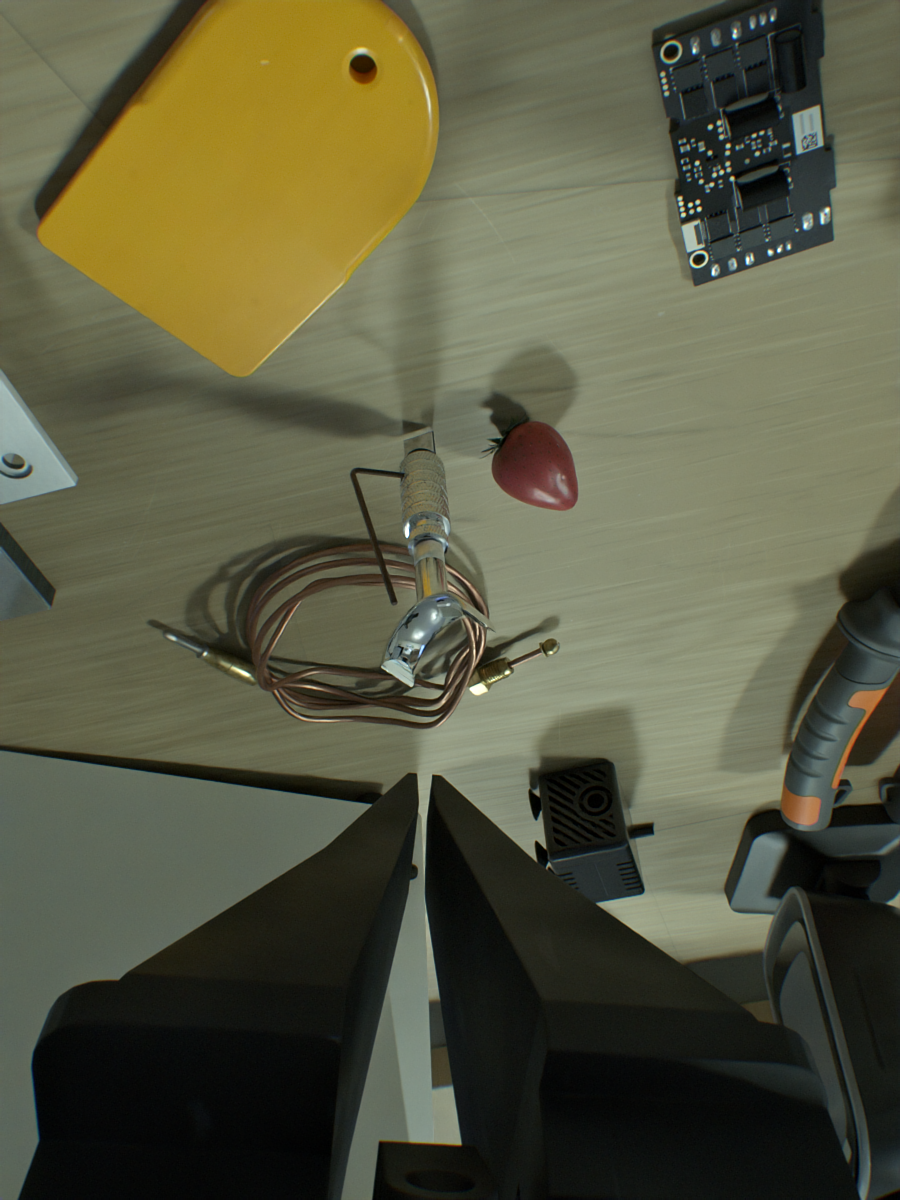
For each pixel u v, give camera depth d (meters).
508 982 0.119
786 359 0.303
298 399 0.304
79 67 0.236
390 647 0.259
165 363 0.293
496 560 0.356
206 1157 0.106
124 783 0.417
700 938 0.577
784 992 0.482
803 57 0.235
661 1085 0.104
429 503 0.283
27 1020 0.349
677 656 0.399
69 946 0.369
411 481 0.290
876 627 0.364
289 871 0.132
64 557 0.344
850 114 0.253
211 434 0.311
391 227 0.261
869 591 0.378
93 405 0.301
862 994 0.426
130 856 0.397
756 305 0.290
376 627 0.377
